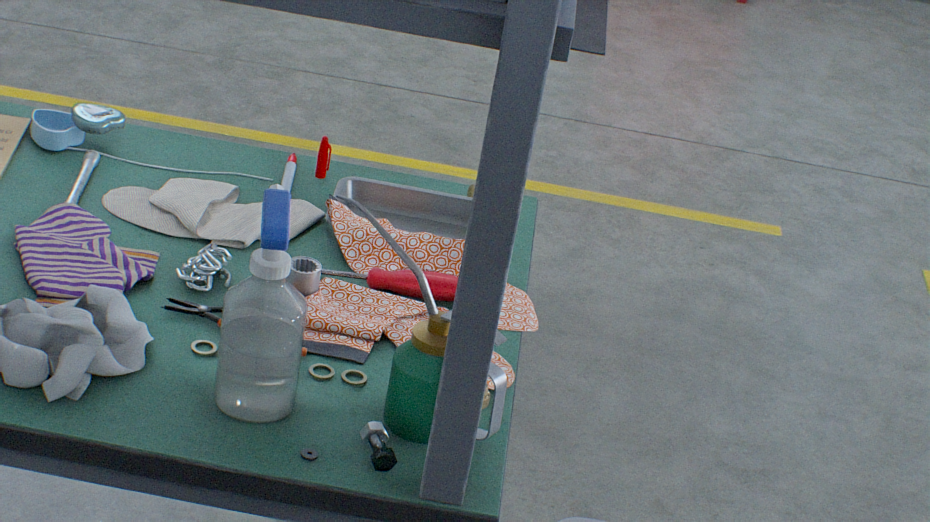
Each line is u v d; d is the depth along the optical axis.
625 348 3.436
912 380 3.500
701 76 4.782
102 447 1.563
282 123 4.096
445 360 1.491
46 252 1.807
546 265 3.685
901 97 4.897
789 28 5.253
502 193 1.411
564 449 3.096
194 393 1.653
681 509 2.989
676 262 3.790
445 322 1.608
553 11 1.334
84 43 4.331
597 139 4.297
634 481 3.042
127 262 1.813
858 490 3.122
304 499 1.568
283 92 4.252
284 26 4.627
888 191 4.305
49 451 1.571
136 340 1.686
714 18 5.219
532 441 3.102
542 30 1.342
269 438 1.608
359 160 3.986
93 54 4.280
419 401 1.617
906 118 4.760
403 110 4.267
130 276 1.790
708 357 3.455
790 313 3.668
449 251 1.923
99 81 4.147
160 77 4.220
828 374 3.469
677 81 4.720
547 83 4.561
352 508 1.568
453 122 4.251
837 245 3.991
